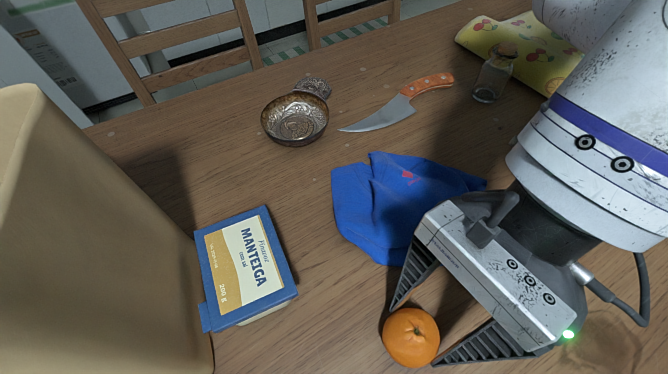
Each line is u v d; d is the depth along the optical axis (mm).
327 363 318
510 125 520
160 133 529
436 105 556
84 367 155
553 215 179
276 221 420
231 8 1780
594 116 147
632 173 138
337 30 1021
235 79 617
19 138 160
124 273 214
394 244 377
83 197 196
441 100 563
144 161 492
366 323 340
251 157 491
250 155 494
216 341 333
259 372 315
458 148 492
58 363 141
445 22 734
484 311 345
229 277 313
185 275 324
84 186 201
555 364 313
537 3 301
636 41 136
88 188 205
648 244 158
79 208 189
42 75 951
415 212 378
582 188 152
